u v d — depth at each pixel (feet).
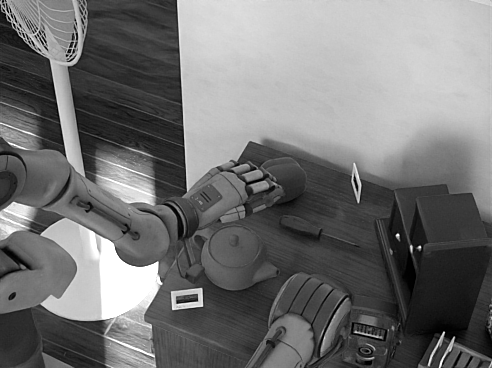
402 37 5.990
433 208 5.788
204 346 6.235
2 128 10.490
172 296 6.139
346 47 6.214
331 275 6.382
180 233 5.573
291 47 6.393
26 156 4.680
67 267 3.951
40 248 3.879
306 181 6.630
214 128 7.206
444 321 6.066
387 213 6.652
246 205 5.723
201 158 7.490
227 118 7.080
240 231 6.269
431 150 6.512
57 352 9.033
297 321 4.845
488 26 5.696
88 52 11.101
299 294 4.896
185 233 5.578
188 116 7.230
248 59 6.614
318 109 6.668
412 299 5.865
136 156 10.287
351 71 6.329
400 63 6.129
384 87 6.310
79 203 4.894
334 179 6.808
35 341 4.090
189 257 5.532
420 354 6.071
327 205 6.687
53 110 10.629
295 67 6.496
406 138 6.528
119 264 9.430
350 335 5.815
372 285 6.341
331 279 6.113
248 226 6.591
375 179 6.901
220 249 6.192
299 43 6.344
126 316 9.242
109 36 11.239
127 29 11.301
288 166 6.573
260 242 6.242
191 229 5.575
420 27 5.889
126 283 9.345
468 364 6.015
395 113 6.420
